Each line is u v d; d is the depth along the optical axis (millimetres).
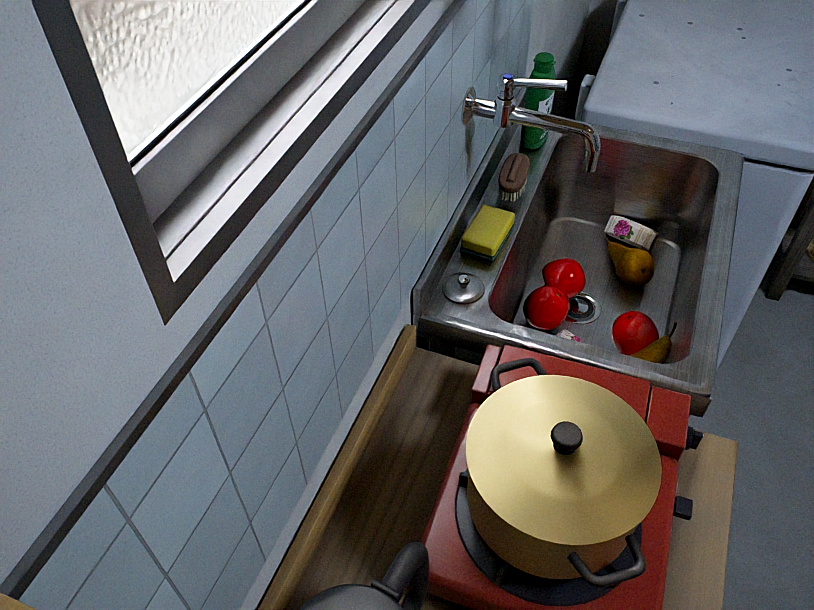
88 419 446
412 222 973
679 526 916
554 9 1596
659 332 1357
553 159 1432
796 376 2055
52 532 431
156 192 518
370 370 992
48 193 368
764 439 1917
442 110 967
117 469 479
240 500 680
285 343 682
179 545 589
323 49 711
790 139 1396
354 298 833
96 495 459
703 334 1076
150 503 529
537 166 1365
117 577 513
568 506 711
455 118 1039
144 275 461
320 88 661
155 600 575
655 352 1232
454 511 865
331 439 910
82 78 369
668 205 1474
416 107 862
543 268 1390
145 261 458
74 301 407
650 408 934
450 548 834
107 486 473
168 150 518
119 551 507
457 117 1048
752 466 1863
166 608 597
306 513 894
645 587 799
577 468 734
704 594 858
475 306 1123
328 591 650
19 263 362
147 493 522
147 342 483
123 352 461
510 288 1302
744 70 1574
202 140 554
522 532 704
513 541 737
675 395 947
